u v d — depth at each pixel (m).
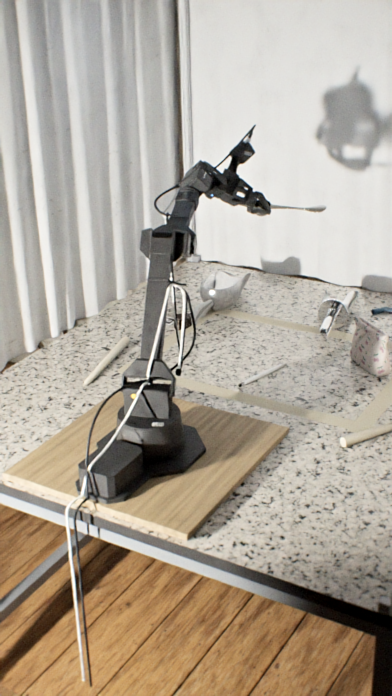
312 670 2.397
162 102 2.593
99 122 2.357
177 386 2.105
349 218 2.558
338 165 2.512
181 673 2.399
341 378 2.122
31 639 2.524
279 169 2.604
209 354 2.252
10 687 2.370
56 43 2.155
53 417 1.990
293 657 2.440
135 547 1.658
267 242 2.709
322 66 2.435
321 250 2.652
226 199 2.158
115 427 1.917
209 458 1.801
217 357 2.236
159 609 2.620
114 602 2.651
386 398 2.030
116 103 2.414
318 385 2.094
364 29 2.345
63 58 2.188
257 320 2.430
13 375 2.175
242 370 2.170
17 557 2.846
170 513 1.640
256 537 1.595
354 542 1.576
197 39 2.576
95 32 2.269
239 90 2.582
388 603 1.410
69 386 2.118
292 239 2.679
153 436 1.753
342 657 2.436
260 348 2.276
